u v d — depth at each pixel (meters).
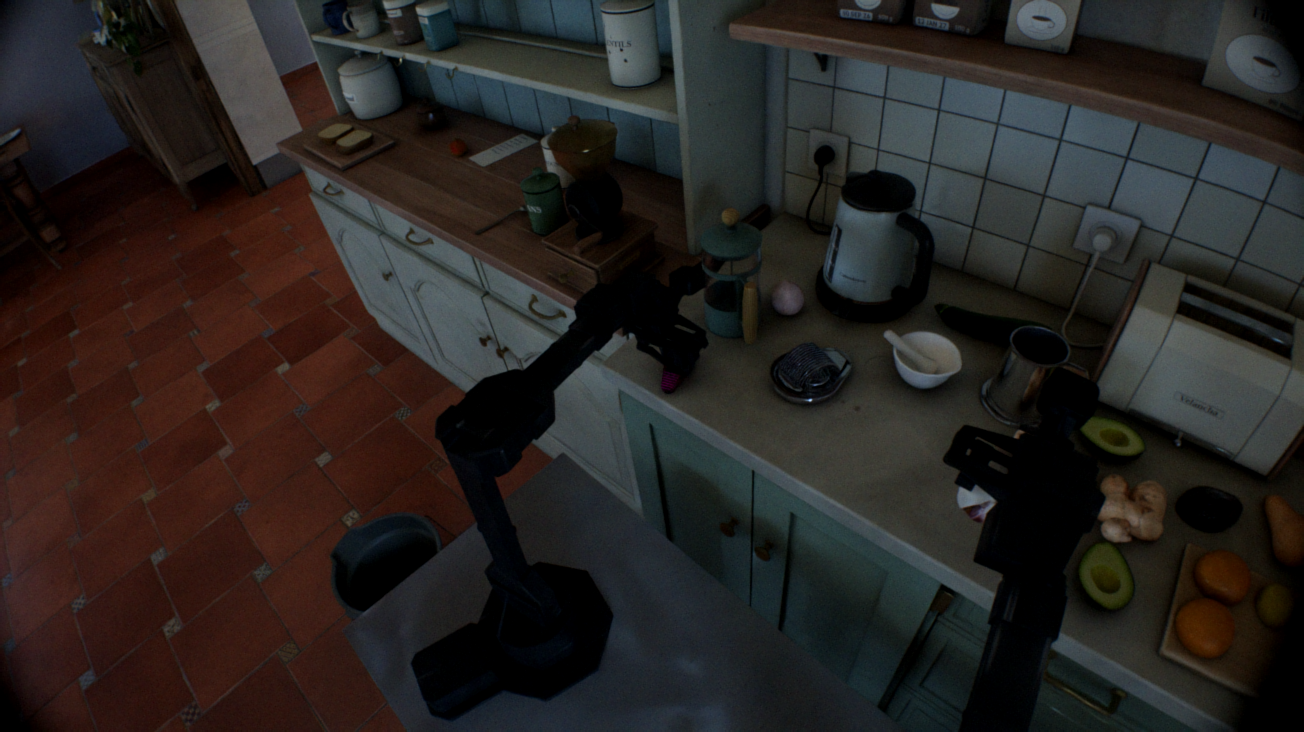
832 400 0.988
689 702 0.849
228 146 3.718
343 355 2.647
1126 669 0.639
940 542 0.792
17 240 3.772
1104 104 0.686
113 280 3.443
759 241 1.016
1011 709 0.398
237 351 2.765
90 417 2.560
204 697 1.615
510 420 0.681
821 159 1.208
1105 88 0.687
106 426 2.503
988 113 0.976
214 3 3.324
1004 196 1.035
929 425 0.929
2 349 3.091
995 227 1.078
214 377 2.650
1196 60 0.742
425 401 2.383
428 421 2.304
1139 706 0.710
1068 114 0.892
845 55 0.885
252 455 2.283
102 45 3.694
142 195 4.330
